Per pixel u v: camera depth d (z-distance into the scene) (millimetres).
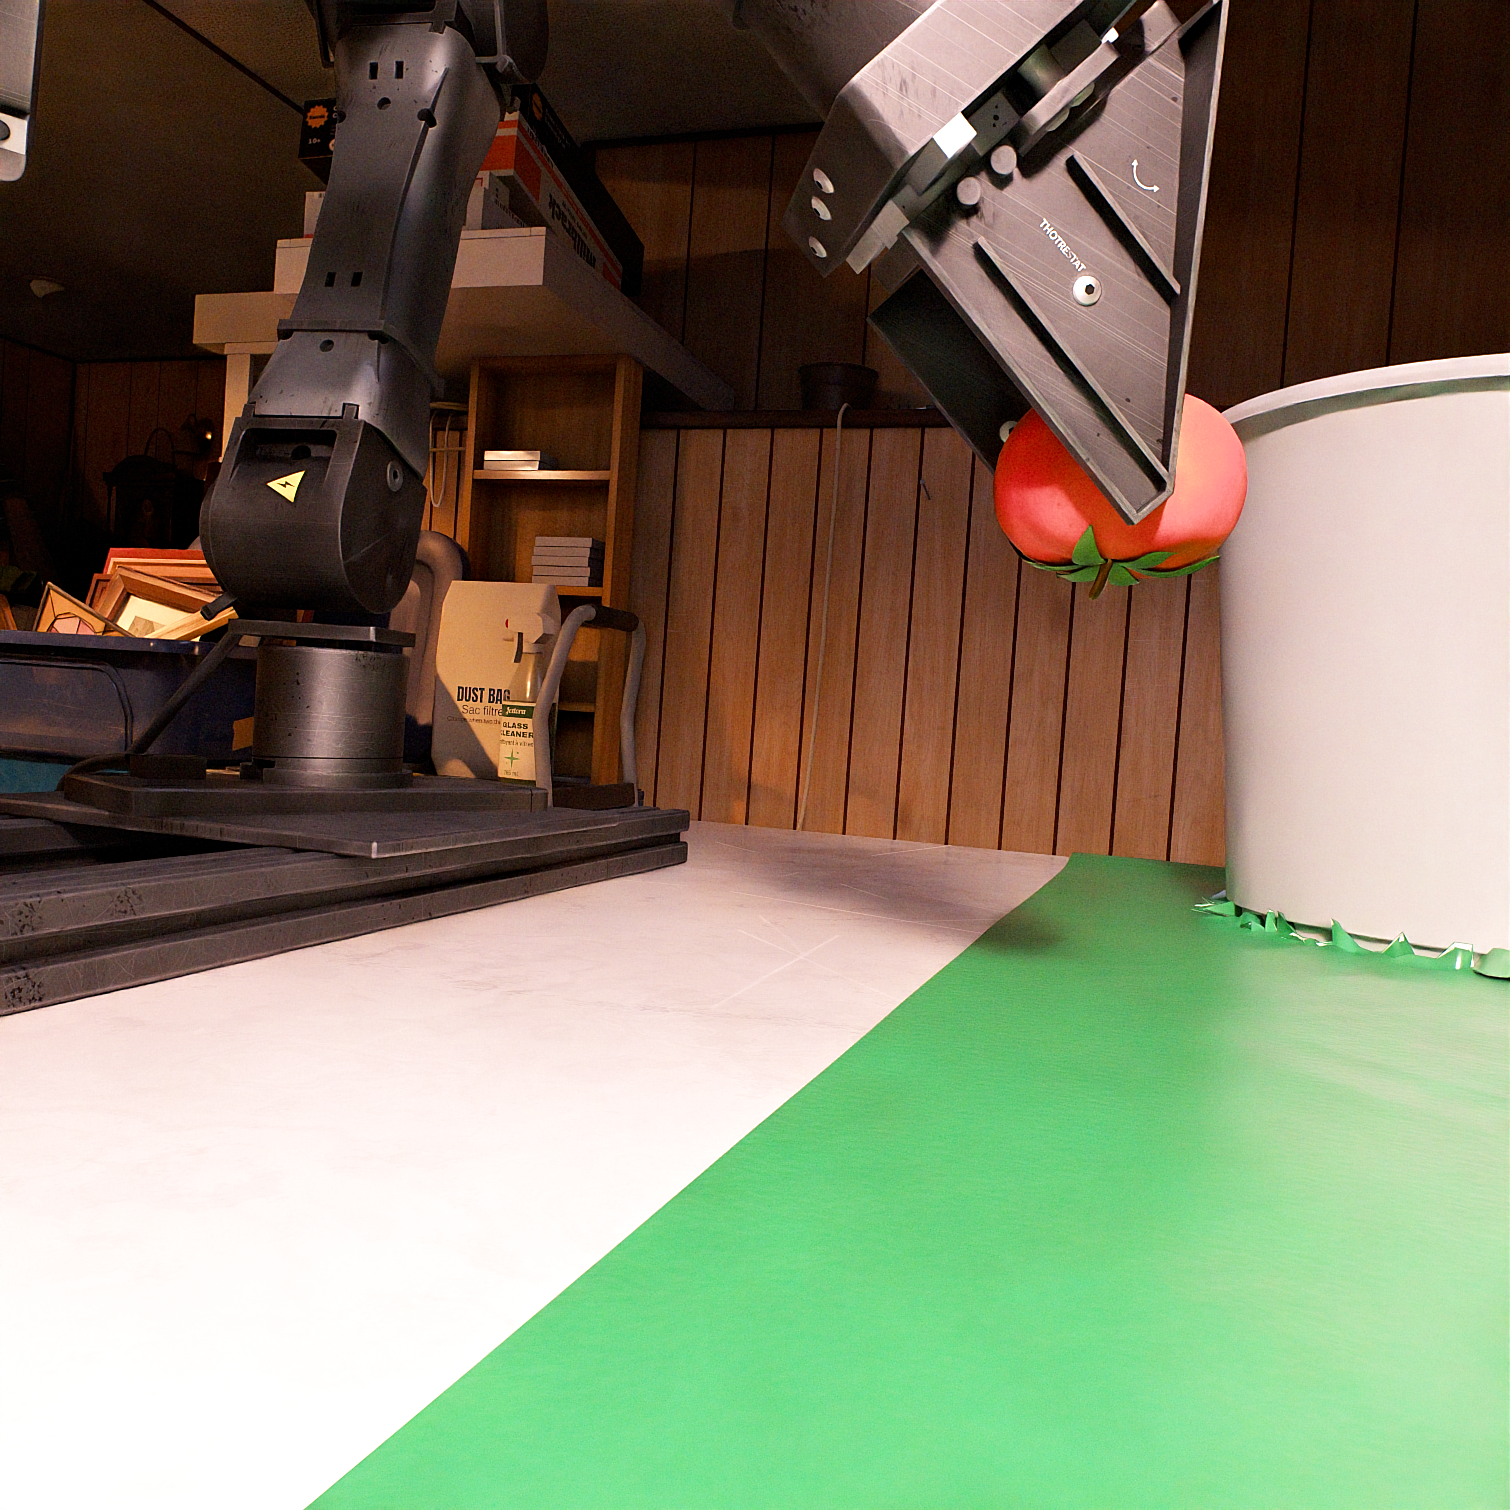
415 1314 179
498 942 454
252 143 3704
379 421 507
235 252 4659
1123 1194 242
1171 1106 303
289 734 514
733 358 2733
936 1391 166
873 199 269
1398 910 536
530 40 591
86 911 335
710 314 2748
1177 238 269
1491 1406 172
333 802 506
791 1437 153
